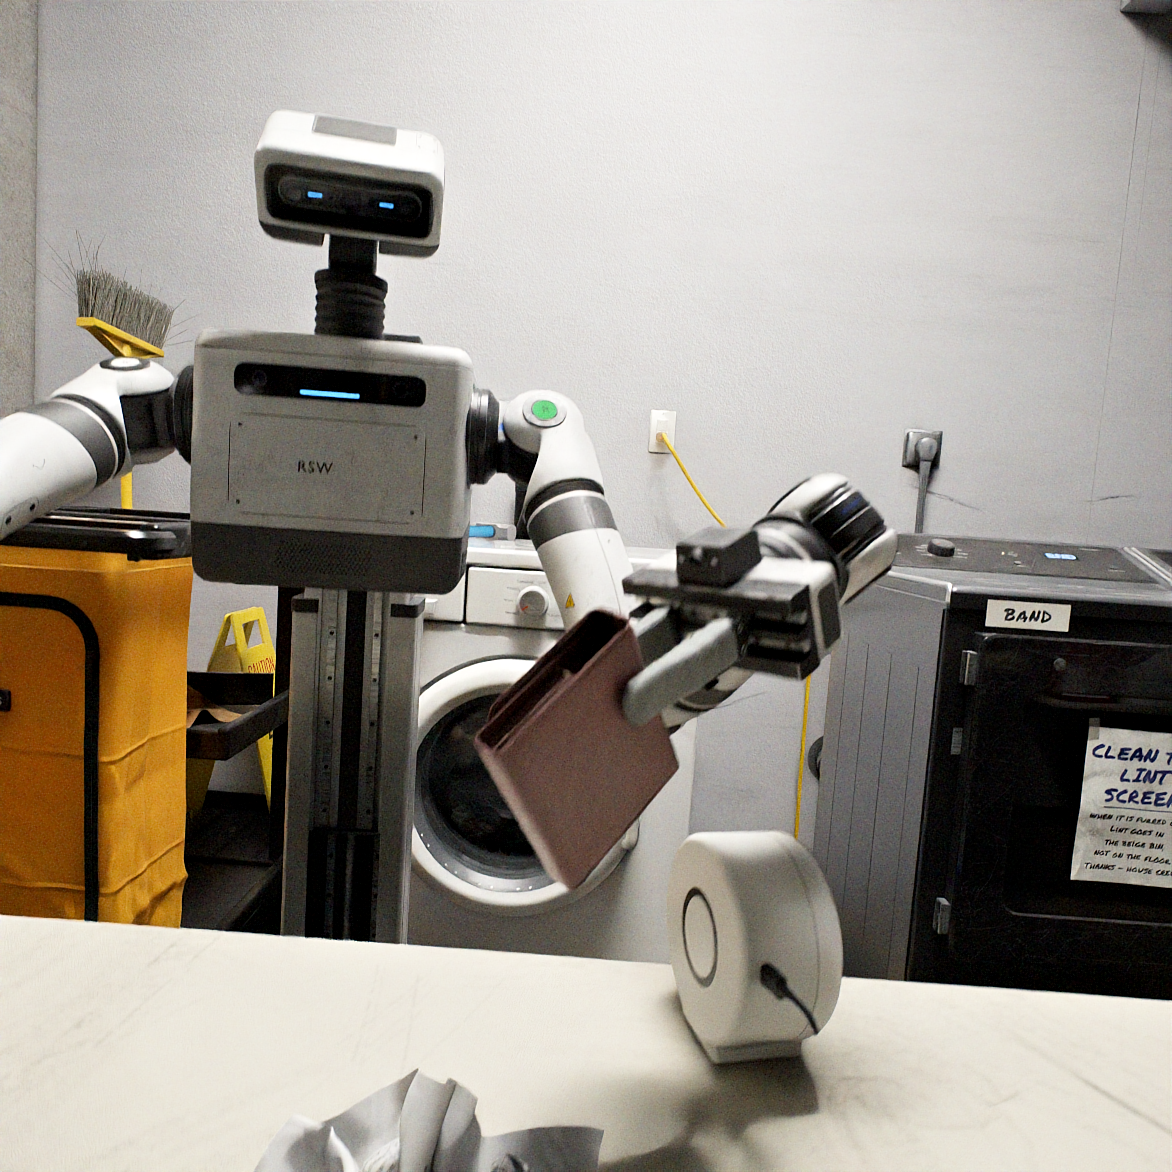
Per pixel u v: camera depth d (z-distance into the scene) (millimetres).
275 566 888
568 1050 497
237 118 2272
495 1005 537
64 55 2266
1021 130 2240
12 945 568
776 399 2311
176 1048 475
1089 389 2295
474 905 1574
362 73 2256
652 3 2228
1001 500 2324
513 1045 498
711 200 2269
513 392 2322
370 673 1118
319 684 1109
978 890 1517
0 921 598
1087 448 2308
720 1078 481
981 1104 473
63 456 757
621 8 2231
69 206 2300
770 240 2275
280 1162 350
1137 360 2286
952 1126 454
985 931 1523
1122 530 2326
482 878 1589
